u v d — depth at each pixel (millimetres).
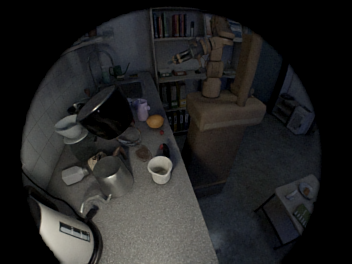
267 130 2159
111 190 422
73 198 452
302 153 1768
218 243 1091
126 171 447
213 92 717
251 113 710
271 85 2226
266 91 2307
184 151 1160
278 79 2124
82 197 455
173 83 1642
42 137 497
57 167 556
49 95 555
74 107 611
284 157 1729
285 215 1065
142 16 1162
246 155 1780
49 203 331
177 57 461
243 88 621
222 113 679
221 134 873
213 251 335
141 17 1169
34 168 430
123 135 693
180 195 452
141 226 387
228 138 913
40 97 484
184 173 514
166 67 1518
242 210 1277
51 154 546
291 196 902
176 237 364
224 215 1256
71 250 246
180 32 1204
